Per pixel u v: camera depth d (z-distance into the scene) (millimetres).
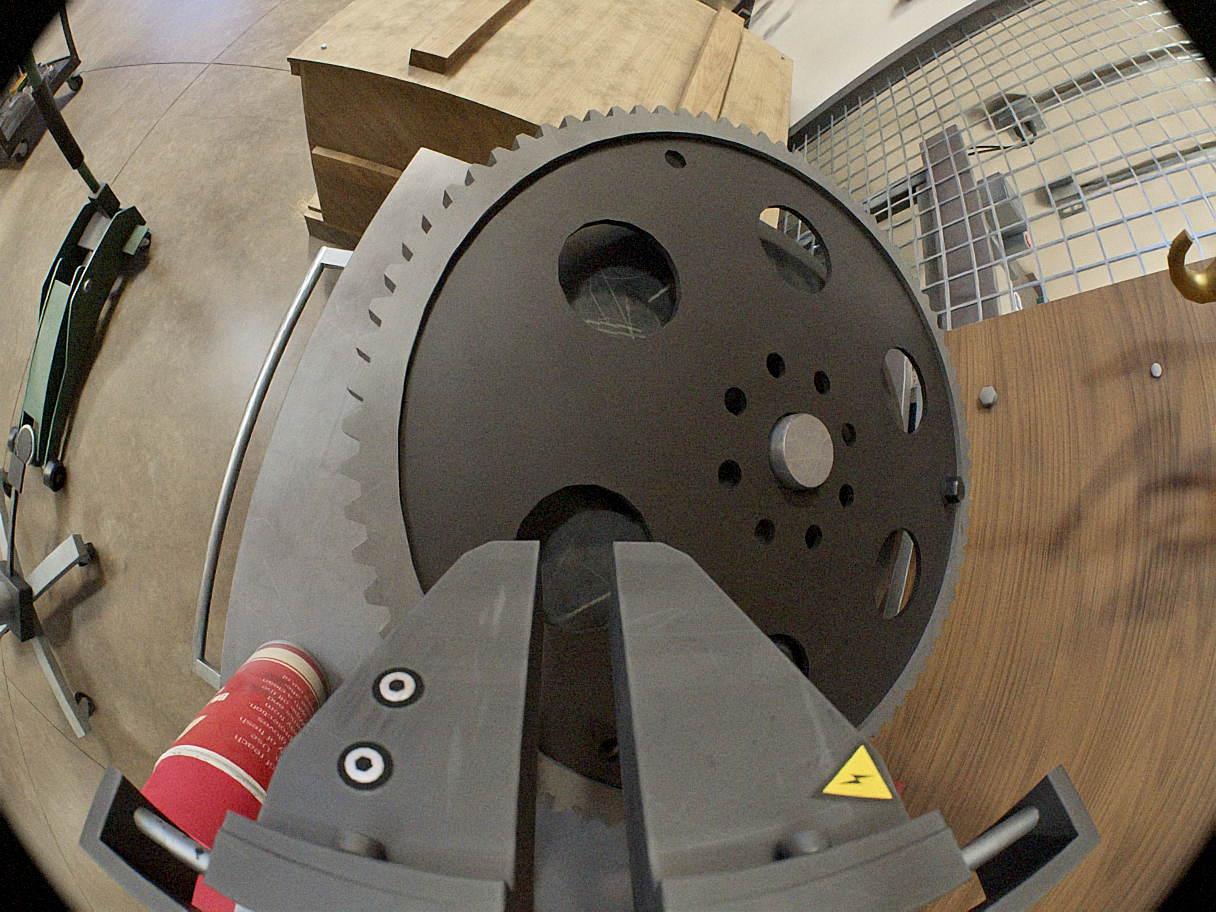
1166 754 70
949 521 260
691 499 183
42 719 397
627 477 173
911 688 231
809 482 197
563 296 170
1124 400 190
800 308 217
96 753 526
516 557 94
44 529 581
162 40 640
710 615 81
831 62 880
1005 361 307
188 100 794
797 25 1155
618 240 206
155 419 822
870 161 999
